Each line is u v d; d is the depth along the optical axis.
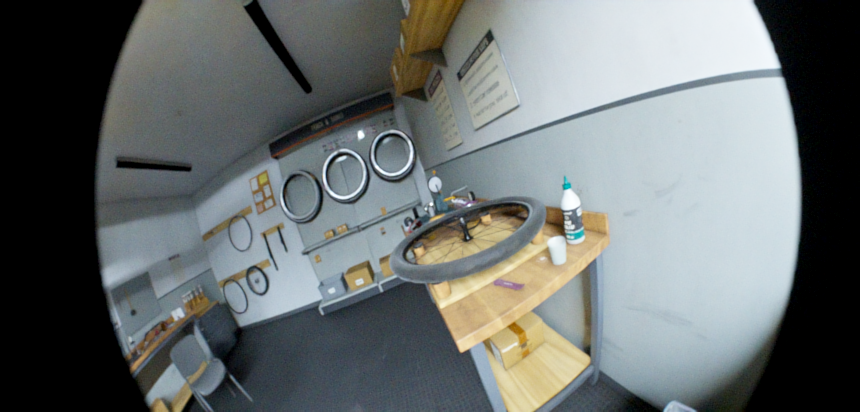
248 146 2.448
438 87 1.714
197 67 0.686
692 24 0.162
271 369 1.566
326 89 2.382
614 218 0.620
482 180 1.571
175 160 1.182
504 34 0.809
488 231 1.127
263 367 1.588
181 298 1.334
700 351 0.252
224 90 1.160
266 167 2.760
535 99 0.813
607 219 0.641
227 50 0.835
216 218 2.440
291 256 2.939
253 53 1.083
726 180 0.205
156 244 1.036
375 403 1.161
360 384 1.365
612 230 0.640
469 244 1.057
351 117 2.904
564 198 0.696
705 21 0.120
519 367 0.979
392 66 1.861
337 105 3.004
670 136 0.351
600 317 0.718
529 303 0.554
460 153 1.794
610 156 0.573
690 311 0.328
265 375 1.452
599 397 0.700
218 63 0.857
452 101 1.584
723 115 0.176
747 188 0.138
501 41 0.848
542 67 0.707
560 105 0.703
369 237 3.273
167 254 1.265
